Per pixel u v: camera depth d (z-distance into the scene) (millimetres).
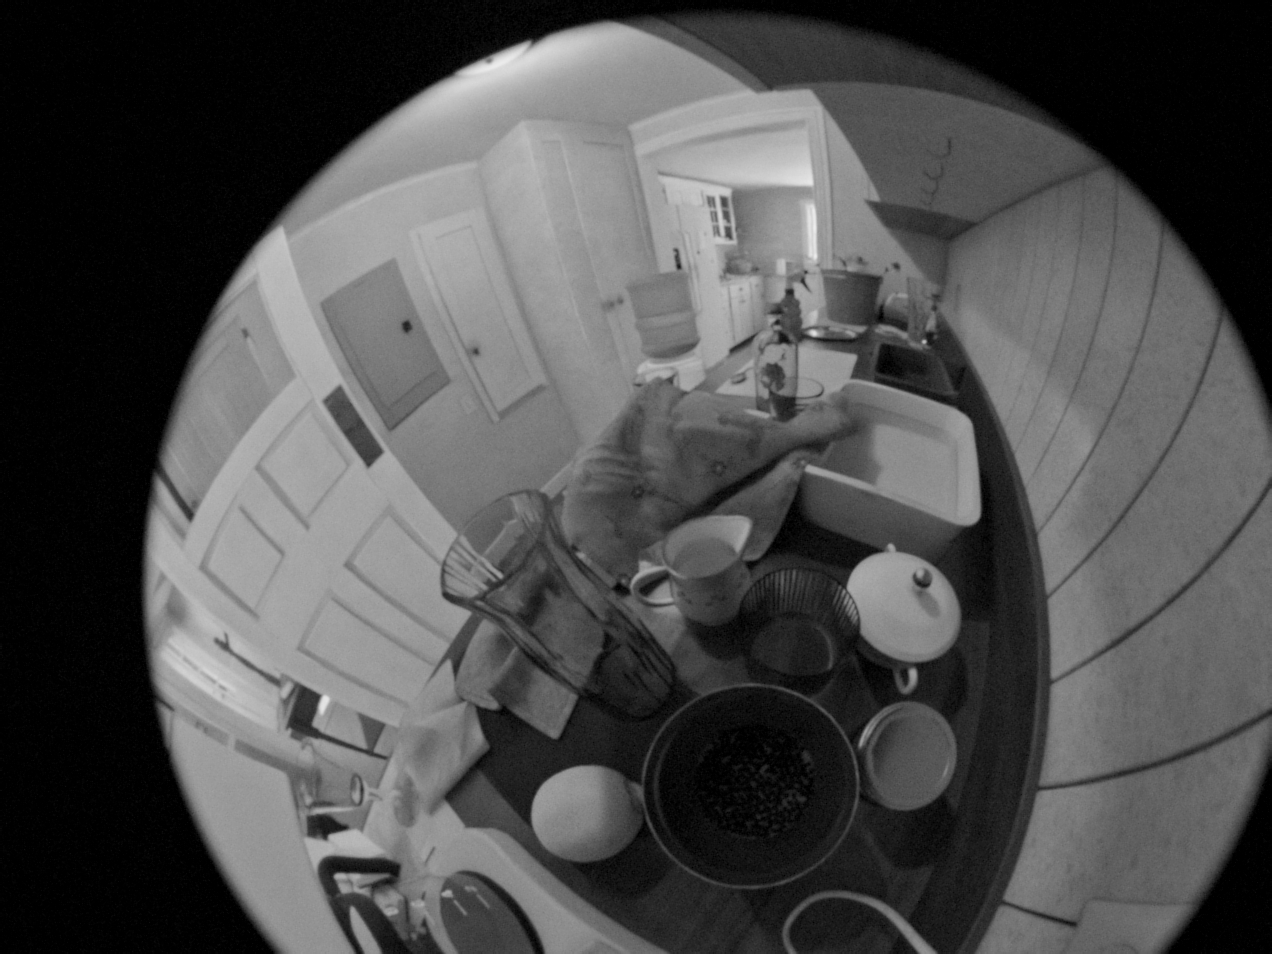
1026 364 238
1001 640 235
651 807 133
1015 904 69
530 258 871
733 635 310
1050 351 172
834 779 164
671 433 320
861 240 863
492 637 301
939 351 782
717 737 257
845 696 263
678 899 180
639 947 138
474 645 323
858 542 353
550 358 1444
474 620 358
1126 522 94
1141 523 79
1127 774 53
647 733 262
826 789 178
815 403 371
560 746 259
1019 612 215
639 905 177
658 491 367
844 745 138
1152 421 55
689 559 322
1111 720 78
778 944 148
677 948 151
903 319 994
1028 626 194
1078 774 86
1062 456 178
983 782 170
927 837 180
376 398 726
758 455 314
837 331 876
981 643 265
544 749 258
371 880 110
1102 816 53
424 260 522
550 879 175
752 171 1412
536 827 166
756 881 107
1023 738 148
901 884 162
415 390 891
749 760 236
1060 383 166
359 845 135
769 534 352
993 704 209
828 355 710
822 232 902
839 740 144
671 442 326
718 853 148
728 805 219
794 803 215
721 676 288
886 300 1082
